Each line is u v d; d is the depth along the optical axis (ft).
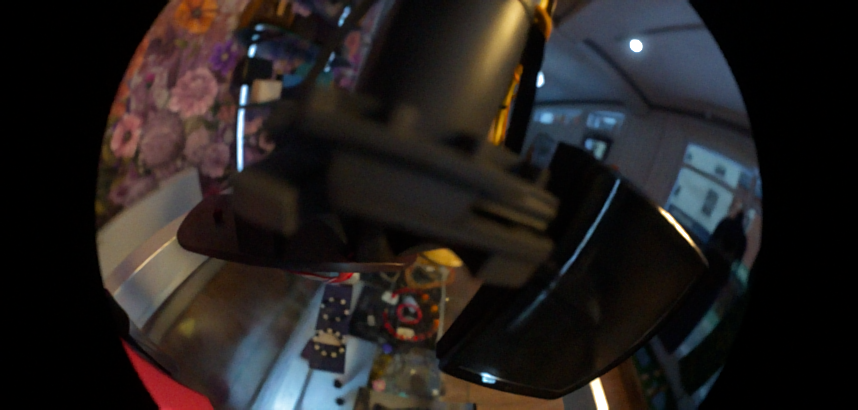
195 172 1.481
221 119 1.838
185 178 1.305
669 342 1.648
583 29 3.289
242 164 2.749
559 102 13.019
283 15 1.336
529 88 0.210
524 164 0.169
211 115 1.590
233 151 2.394
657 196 4.506
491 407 2.123
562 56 6.389
